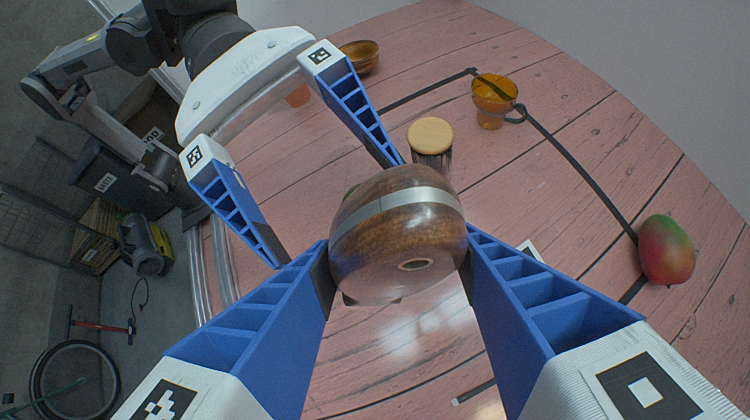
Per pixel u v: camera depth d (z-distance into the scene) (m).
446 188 0.056
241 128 0.155
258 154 0.587
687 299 0.198
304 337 0.062
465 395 0.263
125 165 1.239
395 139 0.499
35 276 0.994
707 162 0.244
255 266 0.445
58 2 0.593
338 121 0.564
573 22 0.424
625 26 0.301
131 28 0.121
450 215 0.052
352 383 0.313
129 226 1.295
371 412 0.285
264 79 0.135
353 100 0.127
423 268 0.061
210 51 0.127
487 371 0.276
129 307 1.416
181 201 0.489
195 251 0.464
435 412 0.265
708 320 0.167
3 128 0.730
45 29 0.629
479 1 0.689
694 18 0.167
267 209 0.500
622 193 0.320
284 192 0.508
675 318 0.196
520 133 0.434
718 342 0.145
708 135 0.227
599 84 0.436
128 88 1.276
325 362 0.337
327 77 0.133
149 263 1.254
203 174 0.124
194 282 0.431
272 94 0.143
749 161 0.162
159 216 1.717
